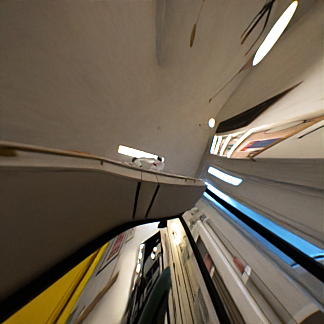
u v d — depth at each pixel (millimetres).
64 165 218
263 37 2214
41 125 1269
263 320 1311
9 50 1138
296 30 2124
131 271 2040
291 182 1339
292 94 1674
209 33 1699
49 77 1184
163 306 507
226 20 1774
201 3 1560
